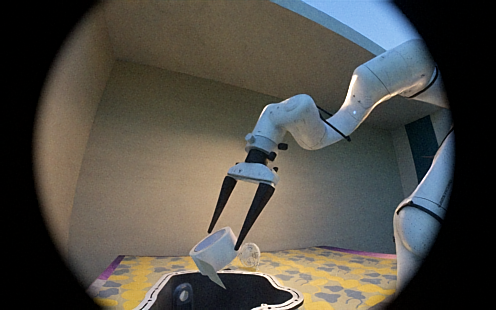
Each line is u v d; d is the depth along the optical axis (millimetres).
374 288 584
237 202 1523
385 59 300
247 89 1916
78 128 1089
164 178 1375
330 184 1943
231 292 455
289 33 1280
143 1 1032
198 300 438
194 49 1436
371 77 308
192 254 311
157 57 1505
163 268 861
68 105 928
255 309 277
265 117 425
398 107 2100
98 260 1059
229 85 1848
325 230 1751
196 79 1731
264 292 429
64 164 966
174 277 428
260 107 1907
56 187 890
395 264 834
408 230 201
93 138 1266
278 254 1287
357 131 2392
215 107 1715
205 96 1711
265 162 399
